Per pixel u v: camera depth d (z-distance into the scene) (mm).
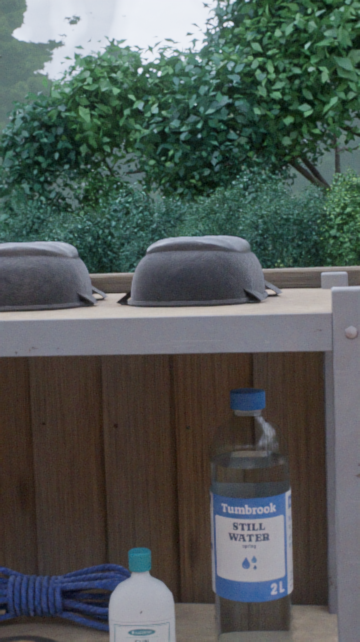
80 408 1284
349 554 818
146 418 1273
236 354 1251
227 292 927
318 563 1261
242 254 974
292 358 1241
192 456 1266
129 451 1279
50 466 1293
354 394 806
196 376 1257
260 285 1004
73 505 1296
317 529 1257
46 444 1291
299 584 1265
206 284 922
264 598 1013
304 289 1180
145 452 1277
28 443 1300
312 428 1246
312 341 809
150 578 967
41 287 940
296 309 847
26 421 1298
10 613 1172
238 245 979
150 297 937
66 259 981
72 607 1167
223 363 1253
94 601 1305
